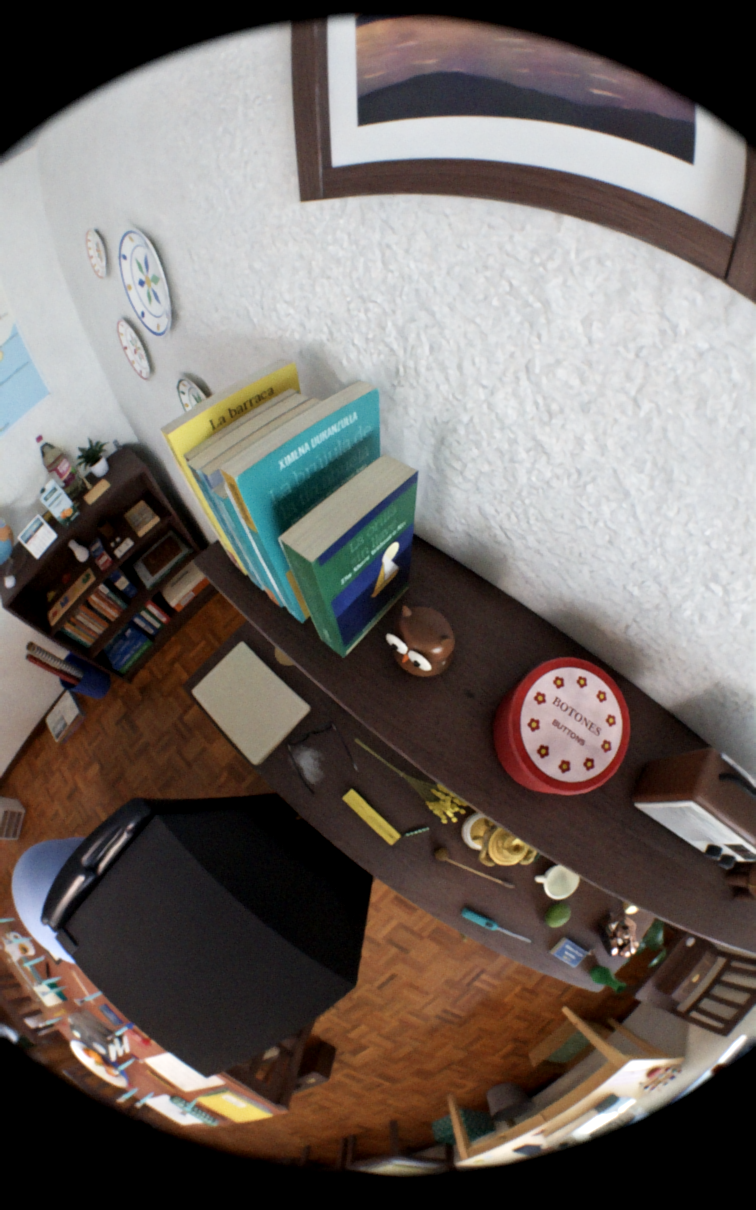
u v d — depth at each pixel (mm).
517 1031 746
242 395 269
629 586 272
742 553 168
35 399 803
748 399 107
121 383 905
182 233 249
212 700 896
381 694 351
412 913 1203
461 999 921
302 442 231
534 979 943
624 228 79
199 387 549
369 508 237
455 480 337
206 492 271
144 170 150
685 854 236
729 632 210
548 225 113
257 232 216
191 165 145
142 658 1731
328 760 847
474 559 408
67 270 503
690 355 119
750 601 180
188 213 216
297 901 529
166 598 1796
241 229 219
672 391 144
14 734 1334
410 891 676
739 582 181
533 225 118
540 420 228
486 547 378
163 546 1676
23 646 1264
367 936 1141
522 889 659
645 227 71
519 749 270
